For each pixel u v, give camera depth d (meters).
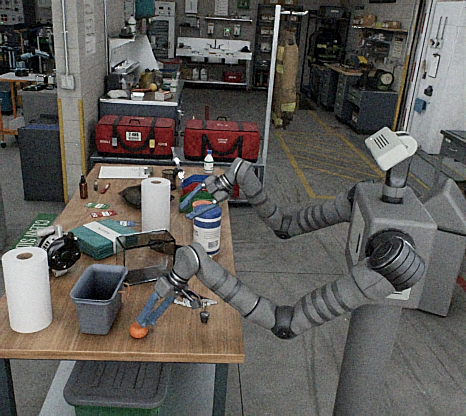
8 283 1.417
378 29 8.817
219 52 11.096
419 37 7.266
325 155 6.737
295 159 6.469
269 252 3.929
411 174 6.129
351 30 10.472
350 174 5.995
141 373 1.868
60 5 3.939
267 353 2.768
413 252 1.222
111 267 1.597
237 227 4.344
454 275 3.074
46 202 4.622
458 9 6.396
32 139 4.417
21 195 4.748
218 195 1.742
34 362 2.590
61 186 4.597
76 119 4.293
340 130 8.265
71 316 1.562
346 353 1.638
